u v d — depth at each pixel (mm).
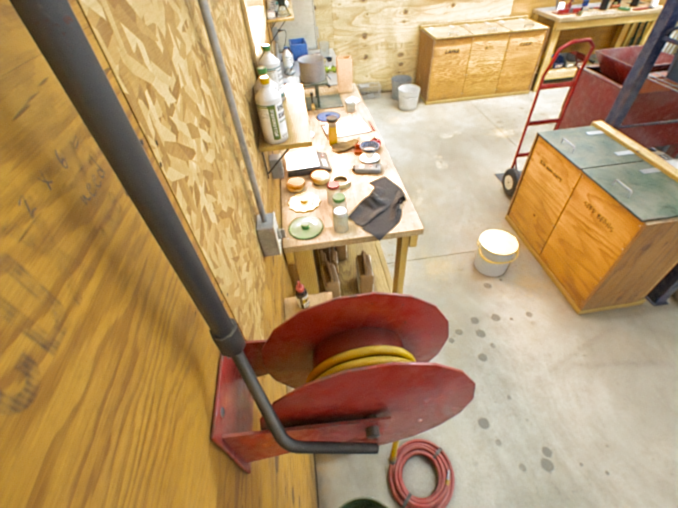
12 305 195
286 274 1642
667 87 2298
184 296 431
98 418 251
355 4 4304
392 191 1834
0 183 198
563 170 2230
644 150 2126
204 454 426
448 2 4435
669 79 2169
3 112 206
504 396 1926
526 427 1808
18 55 223
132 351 304
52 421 211
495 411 1872
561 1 4387
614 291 2125
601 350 2089
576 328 2203
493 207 3101
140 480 290
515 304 2355
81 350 243
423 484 1654
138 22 407
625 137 2248
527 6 4599
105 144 233
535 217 2581
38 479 196
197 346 451
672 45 5265
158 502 312
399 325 584
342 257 2368
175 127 478
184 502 359
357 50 4675
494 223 2949
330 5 4273
